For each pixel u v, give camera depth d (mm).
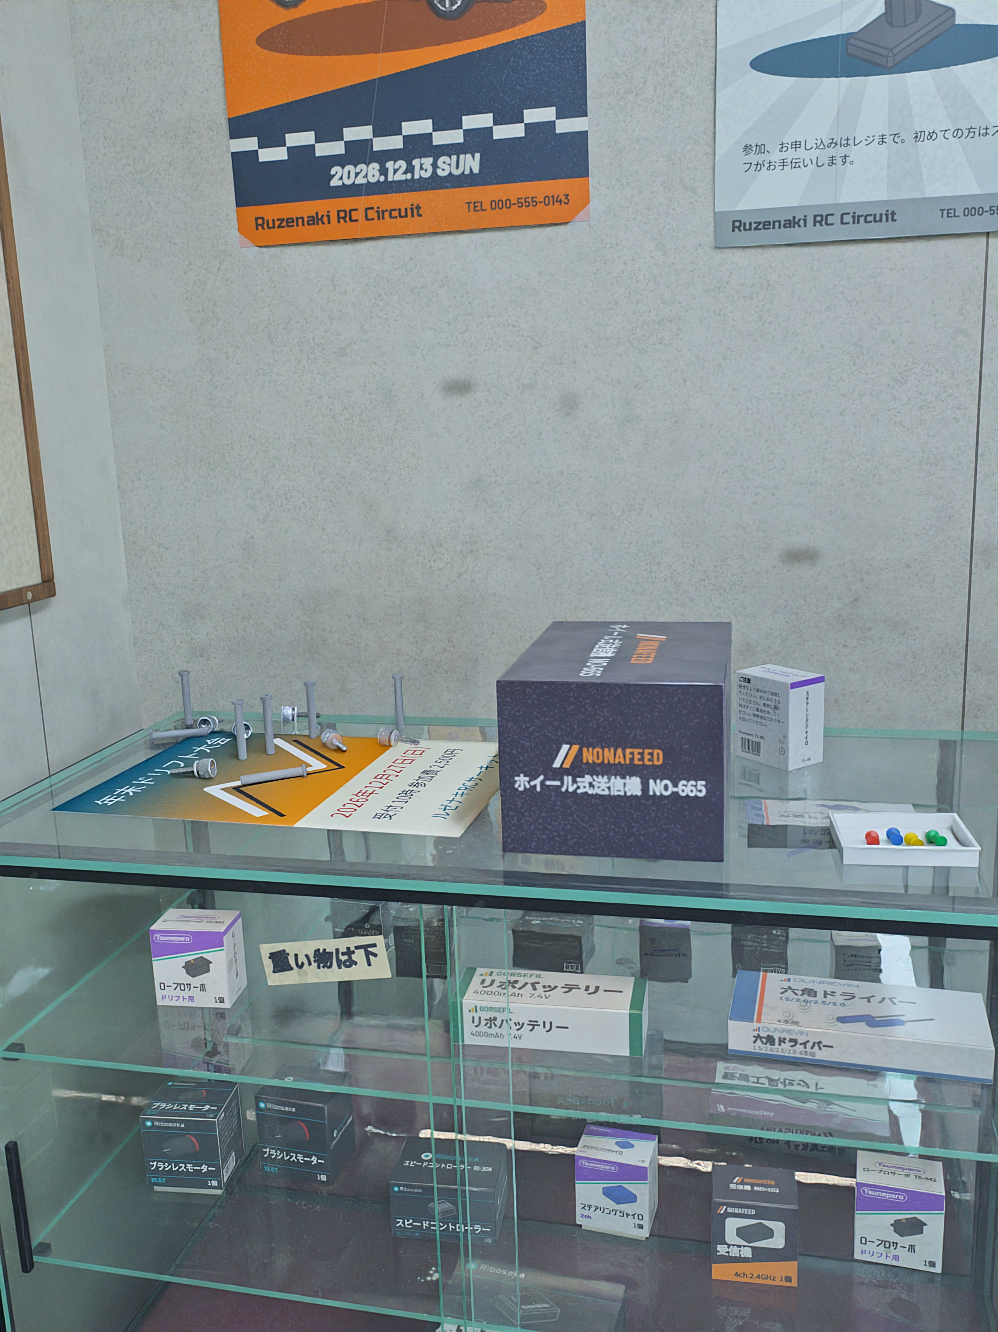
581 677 823
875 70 1025
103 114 1196
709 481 1136
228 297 1207
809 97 1041
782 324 1090
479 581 1211
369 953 833
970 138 1019
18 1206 950
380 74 1122
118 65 1182
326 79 1134
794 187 1059
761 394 1107
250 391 1224
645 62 1069
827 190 1053
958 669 1120
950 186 1030
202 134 1177
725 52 1049
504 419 1169
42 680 1156
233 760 1109
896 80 1023
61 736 1188
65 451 1188
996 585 1095
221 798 997
